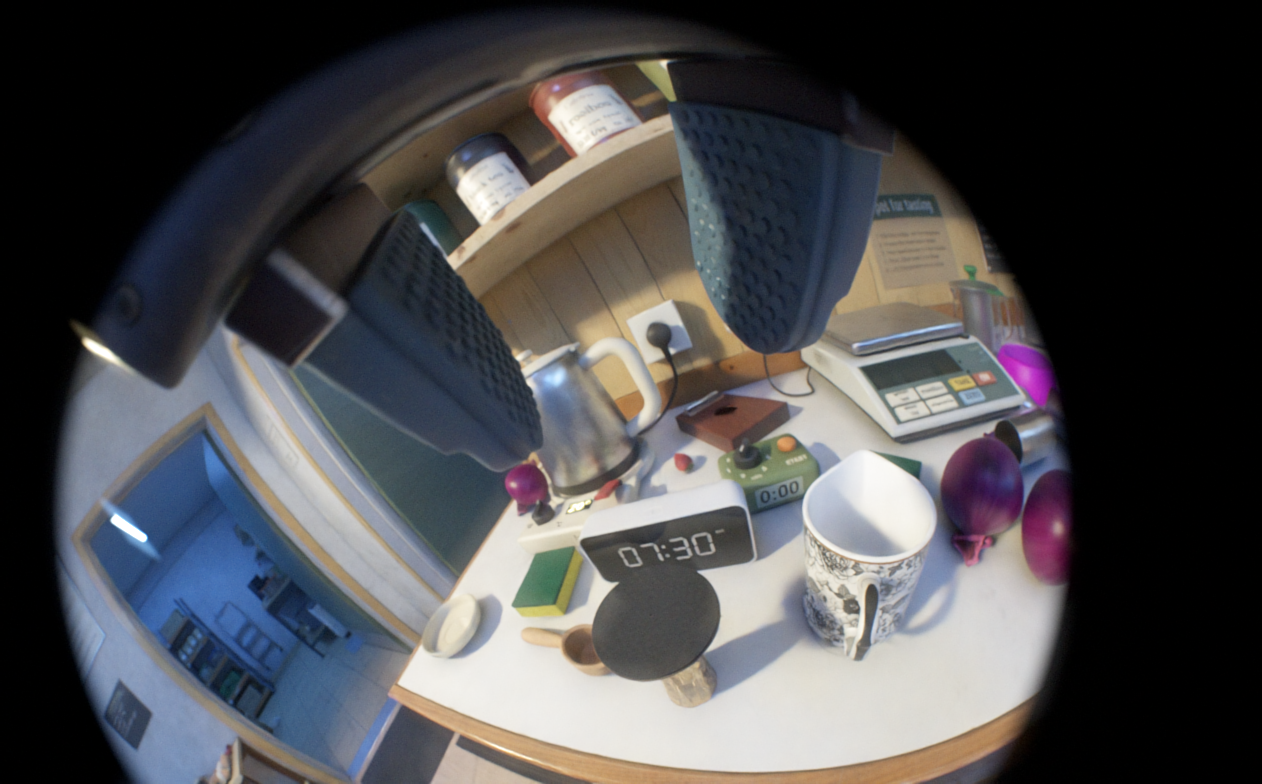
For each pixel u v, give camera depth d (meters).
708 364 0.480
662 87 0.134
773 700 0.142
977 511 0.084
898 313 0.214
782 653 0.160
